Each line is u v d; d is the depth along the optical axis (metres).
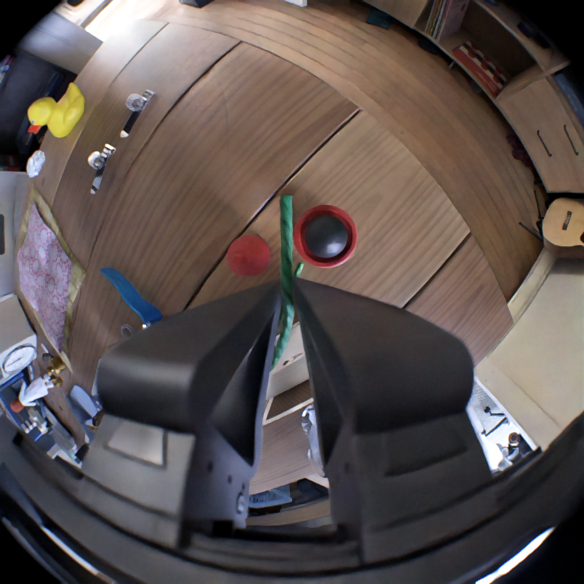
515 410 0.495
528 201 0.666
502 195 0.699
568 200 0.411
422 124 0.675
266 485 0.290
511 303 0.831
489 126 0.593
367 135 0.142
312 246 0.116
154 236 0.183
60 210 0.183
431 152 0.711
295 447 0.245
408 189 0.151
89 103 0.137
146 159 0.161
